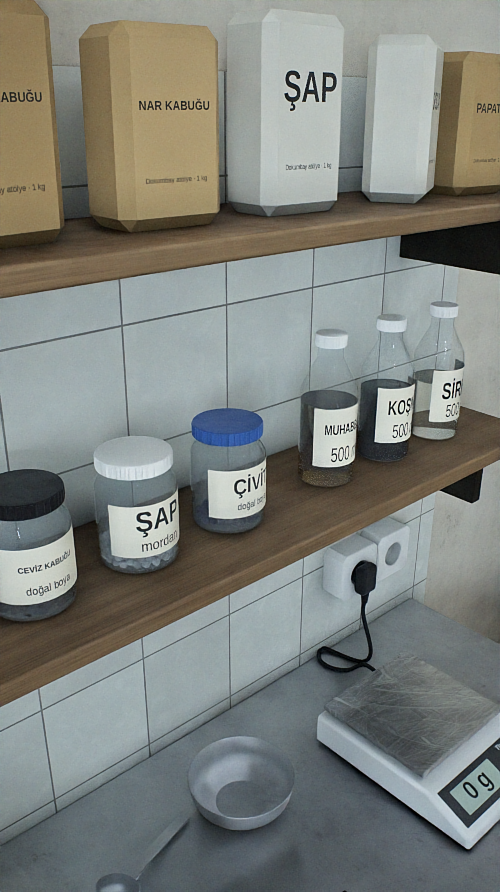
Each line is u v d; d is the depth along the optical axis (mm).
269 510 944
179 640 1085
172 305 907
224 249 676
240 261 956
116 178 672
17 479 739
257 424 869
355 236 783
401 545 1324
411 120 874
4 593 723
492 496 1591
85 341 843
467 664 1301
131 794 1050
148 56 642
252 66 745
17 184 601
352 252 1087
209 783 1054
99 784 1064
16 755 949
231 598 1133
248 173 788
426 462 1073
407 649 1338
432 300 1247
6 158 588
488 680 1264
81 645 707
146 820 1011
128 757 1087
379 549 1282
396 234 825
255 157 774
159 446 812
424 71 852
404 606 1453
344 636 1368
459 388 1120
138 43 633
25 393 813
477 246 1056
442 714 1091
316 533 895
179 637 1084
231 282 956
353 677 1272
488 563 1671
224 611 1131
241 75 759
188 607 780
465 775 1019
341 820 1013
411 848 973
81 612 753
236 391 1017
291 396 1090
